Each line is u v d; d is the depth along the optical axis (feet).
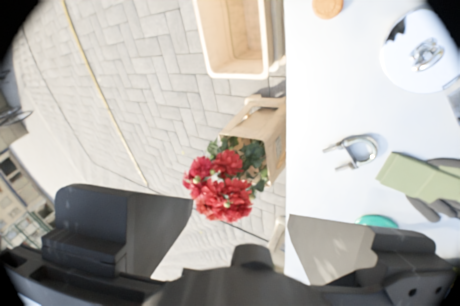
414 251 0.227
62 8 4.773
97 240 0.235
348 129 1.291
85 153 10.879
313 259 0.347
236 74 2.051
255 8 2.257
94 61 5.385
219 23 2.093
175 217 0.380
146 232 0.287
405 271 0.194
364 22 0.928
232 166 2.205
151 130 5.866
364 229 0.246
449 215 1.175
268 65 1.838
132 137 6.742
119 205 0.231
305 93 1.304
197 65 3.748
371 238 0.230
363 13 0.908
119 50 4.595
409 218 1.399
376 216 1.524
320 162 1.544
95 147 9.366
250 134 2.663
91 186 0.243
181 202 0.396
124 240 0.238
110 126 7.208
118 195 0.231
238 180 2.281
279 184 4.447
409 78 0.914
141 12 3.652
